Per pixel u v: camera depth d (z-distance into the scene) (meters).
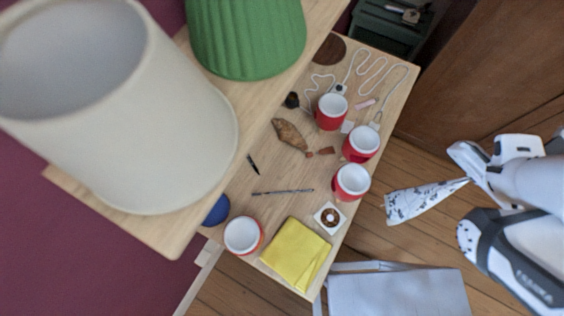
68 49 0.253
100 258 0.504
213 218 0.732
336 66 0.948
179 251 0.295
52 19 0.222
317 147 0.824
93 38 0.260
